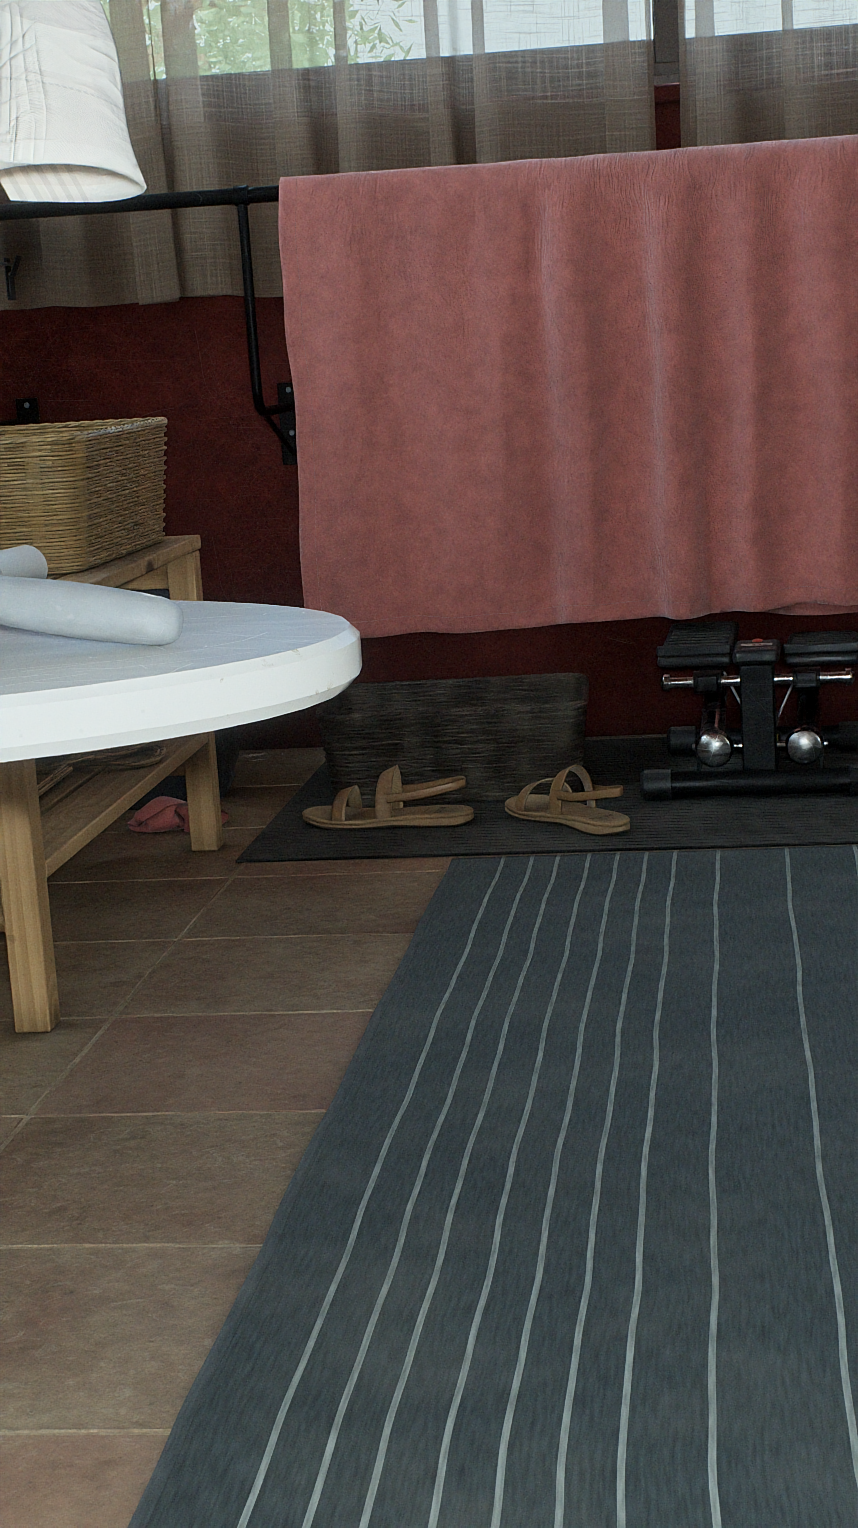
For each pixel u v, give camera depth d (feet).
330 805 11.182
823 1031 7.224
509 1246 5.701
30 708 2.549
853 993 7.600
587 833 10.187
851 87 11.542
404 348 11.433
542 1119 6.589
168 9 11.860
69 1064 7.447
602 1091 6.794
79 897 9.701
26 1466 4.785
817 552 11.327
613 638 12.528
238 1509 4.487
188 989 8.214
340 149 11.910
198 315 12.456
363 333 11.409
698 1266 5.513
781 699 12.479
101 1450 4.831
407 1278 5.539
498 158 11.757
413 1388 4.974
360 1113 6.696
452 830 10.445
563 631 12.556
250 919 9.147
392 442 11.528
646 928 8.563
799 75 11.503
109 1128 6.807
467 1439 4.734
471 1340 5.190
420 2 11.776
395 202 11.260
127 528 9.447
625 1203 5.930
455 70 11.765
